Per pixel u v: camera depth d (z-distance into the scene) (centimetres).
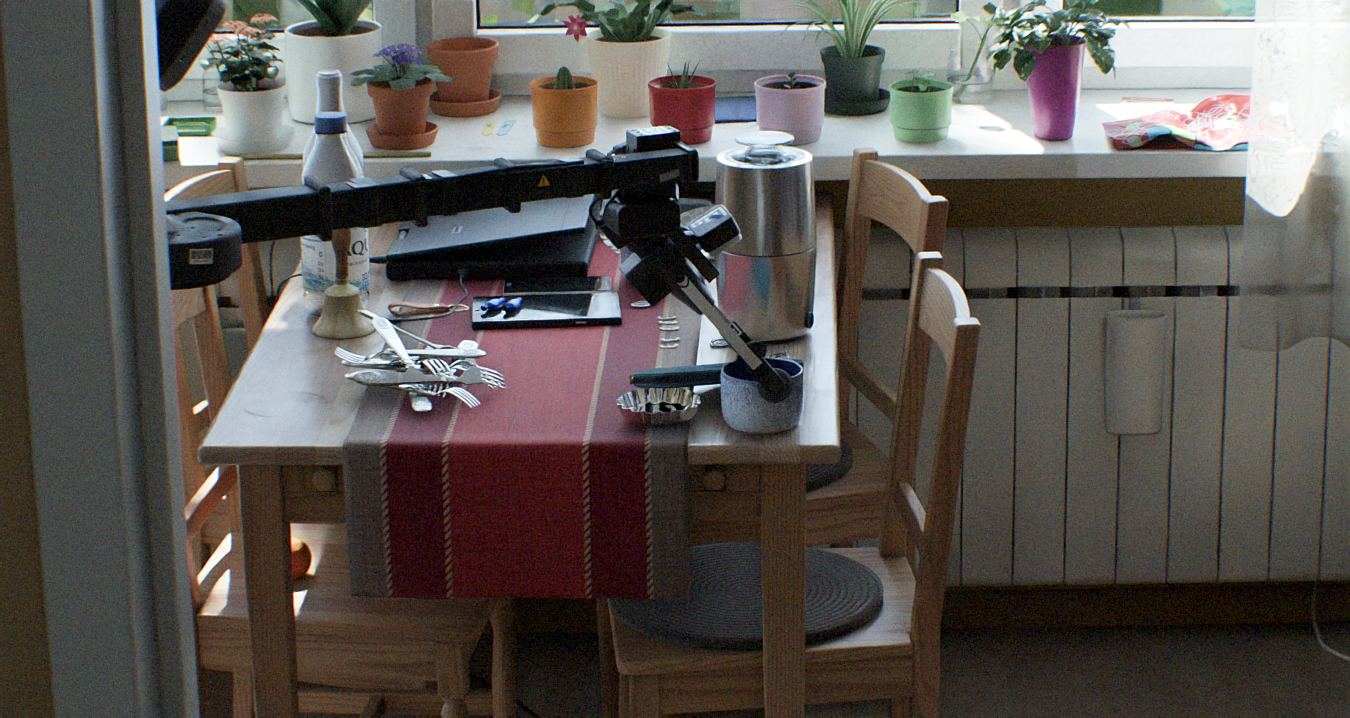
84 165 176.0
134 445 185.6
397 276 443.3
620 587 380.4
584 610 522.4
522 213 452.6
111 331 179.3
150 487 188.5
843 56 499.7
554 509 378.0
